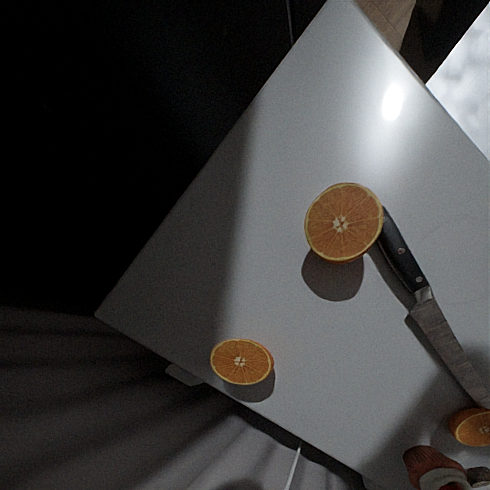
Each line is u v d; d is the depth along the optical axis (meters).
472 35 0.246
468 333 0.210
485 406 0.230
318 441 0.259
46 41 0.130
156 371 0.319
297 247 0.184
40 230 0.199
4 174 0.160
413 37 0.670
